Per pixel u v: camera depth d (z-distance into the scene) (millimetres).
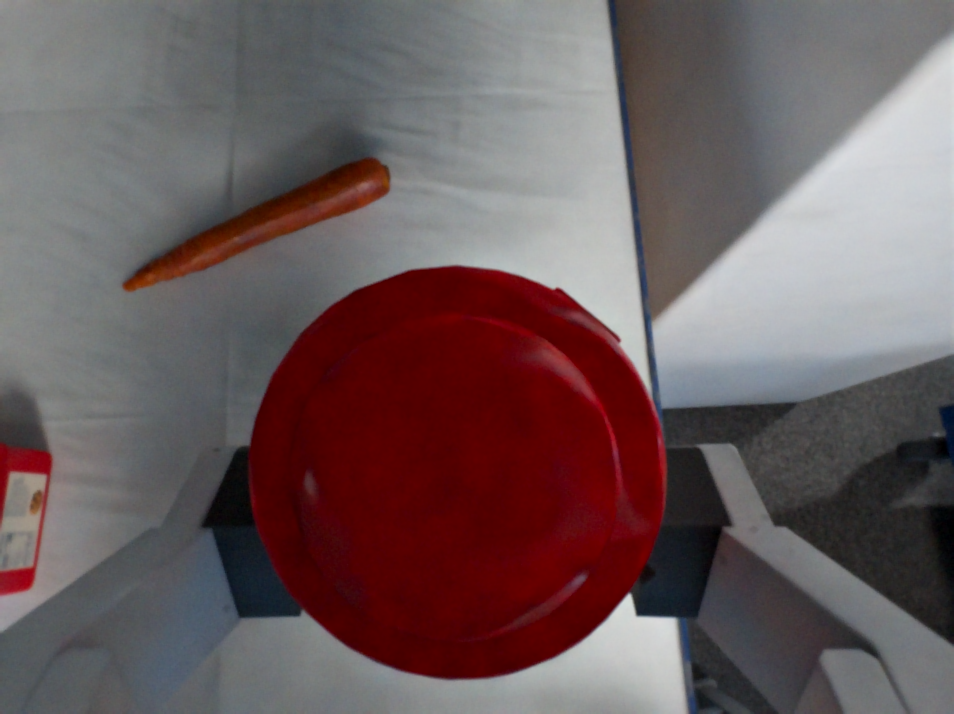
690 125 535
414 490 71
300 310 406
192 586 82
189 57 442
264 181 424
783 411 1251
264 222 396
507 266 414
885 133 320
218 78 439
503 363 70
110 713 66
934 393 1264
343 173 395
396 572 71
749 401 1214
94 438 387
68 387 393
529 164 429
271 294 407
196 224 417
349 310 72
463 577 71
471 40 448
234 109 434
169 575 78
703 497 86
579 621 72
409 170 427
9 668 66
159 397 393
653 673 364
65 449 385
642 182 669
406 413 71
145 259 411
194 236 396
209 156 427
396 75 442
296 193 397
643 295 406
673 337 703
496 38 449
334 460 71
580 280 413
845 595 72
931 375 1271
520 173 428
